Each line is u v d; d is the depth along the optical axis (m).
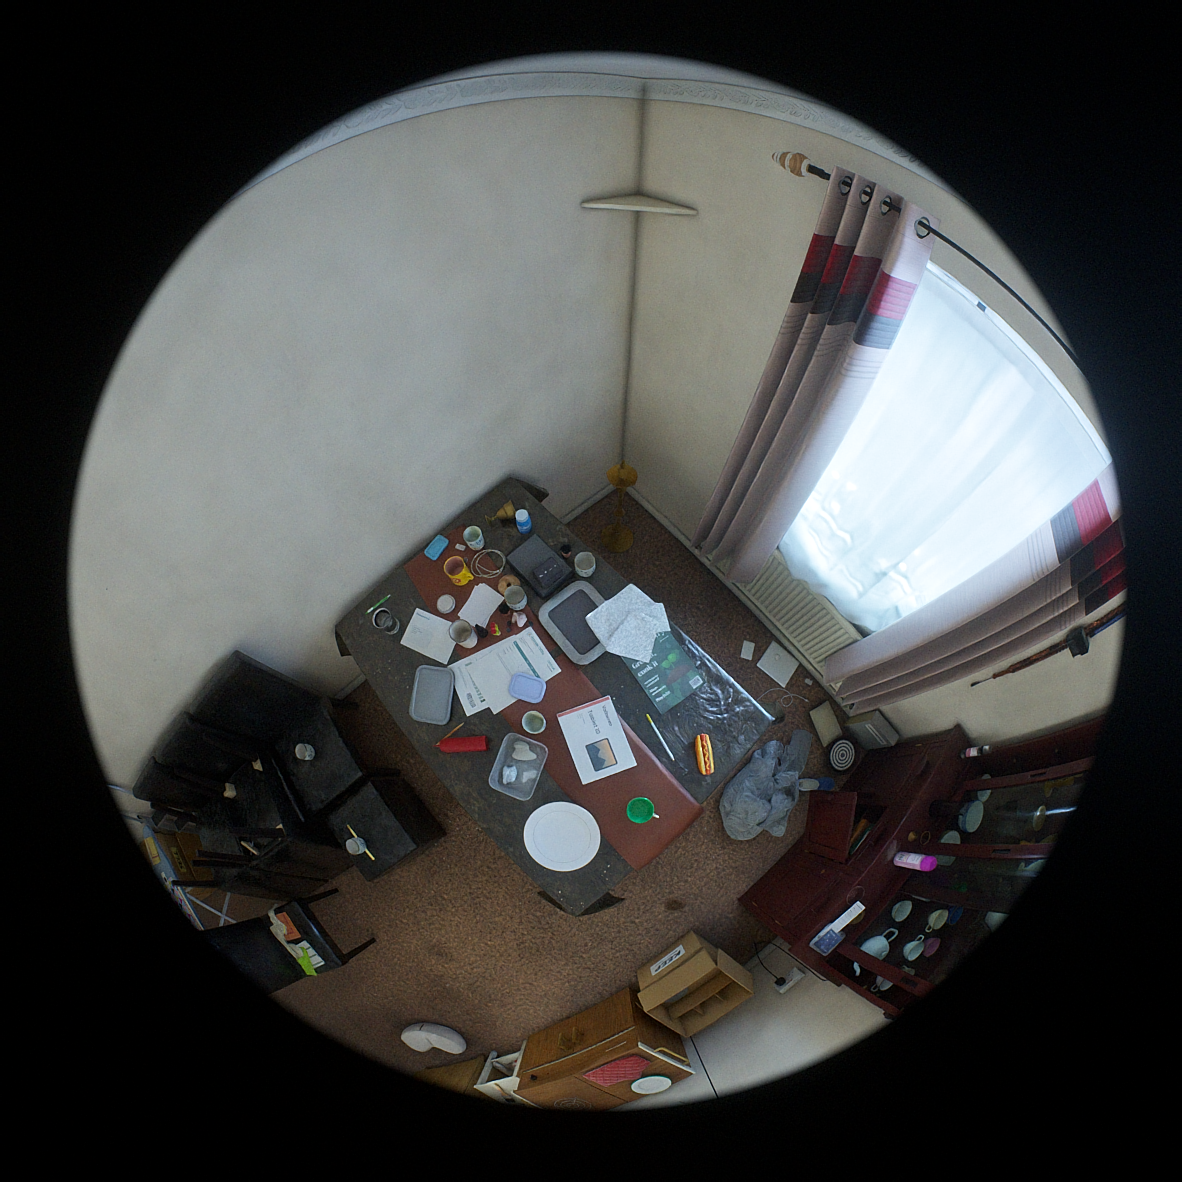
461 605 1.623
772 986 1.167
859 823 1.531
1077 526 0.448
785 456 1.375
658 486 2.400
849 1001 0.717
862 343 0.751
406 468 1.419
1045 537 0.585
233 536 0.985
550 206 0.911
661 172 0.883
